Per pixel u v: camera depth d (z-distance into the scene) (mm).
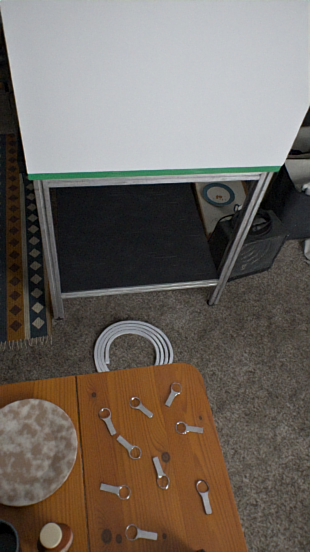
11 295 1964
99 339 1865
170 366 1048
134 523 838
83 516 835
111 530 826
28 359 1790
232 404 1763
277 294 2131
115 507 851
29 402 940
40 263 2092
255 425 1720
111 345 1868
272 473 1616
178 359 1861
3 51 3196
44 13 884
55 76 995
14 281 2012
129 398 988
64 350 1831
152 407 981
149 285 1807
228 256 1734
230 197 2470
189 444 940
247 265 2080
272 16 969
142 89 1059
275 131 1235
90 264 1838
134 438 935
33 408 937
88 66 990
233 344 1934
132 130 1151
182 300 2051
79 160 1201
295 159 2227
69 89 1027
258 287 2145
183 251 1936
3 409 924
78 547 804
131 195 2122
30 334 1857
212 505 872
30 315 1911
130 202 2092
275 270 2224
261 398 1792
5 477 855
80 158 1196
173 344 1903
